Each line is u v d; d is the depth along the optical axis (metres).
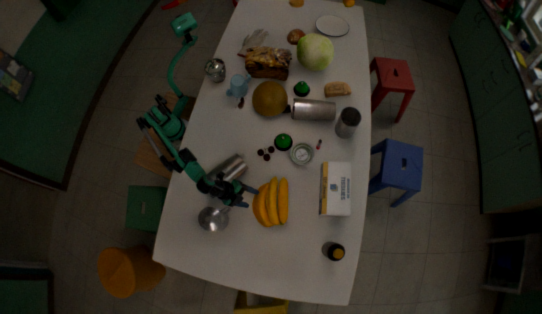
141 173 1.744
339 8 1.215
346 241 0.762
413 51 1.961
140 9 2.404
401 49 1.978
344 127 0.825
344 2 1.176
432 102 1.730
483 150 1.361
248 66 0.971
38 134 1.365
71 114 1.759
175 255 0.794
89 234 1.568
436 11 2.218
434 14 2.192
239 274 0.753
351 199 0.818
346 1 1.161
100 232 1.572
